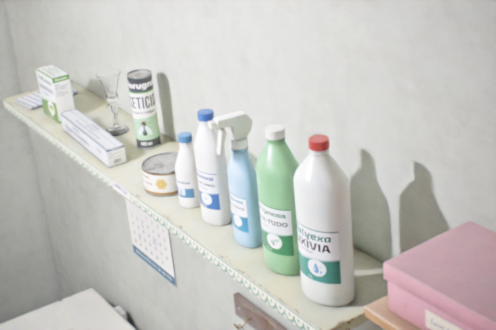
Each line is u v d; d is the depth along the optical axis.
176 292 2.729
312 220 1.628
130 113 2.625
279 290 1.750
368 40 1.648
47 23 2.968
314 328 1.641
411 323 1.378
